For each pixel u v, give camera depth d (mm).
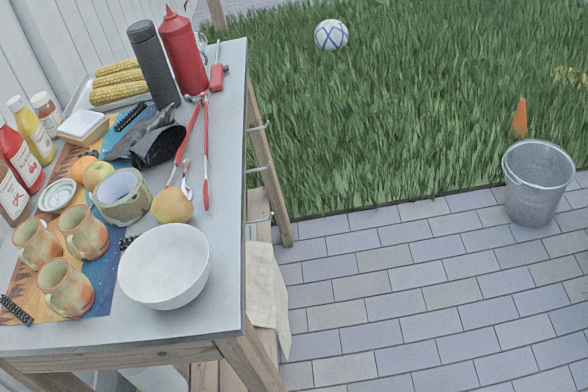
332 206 1974
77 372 1270
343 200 1987
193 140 983
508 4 2984
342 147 2164
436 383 1378
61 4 1477
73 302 671
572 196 1794
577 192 1804
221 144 955
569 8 2880
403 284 1656
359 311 1610
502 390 1316
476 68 2455
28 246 727
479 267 1647
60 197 913
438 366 1422
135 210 821
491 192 1887
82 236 740
